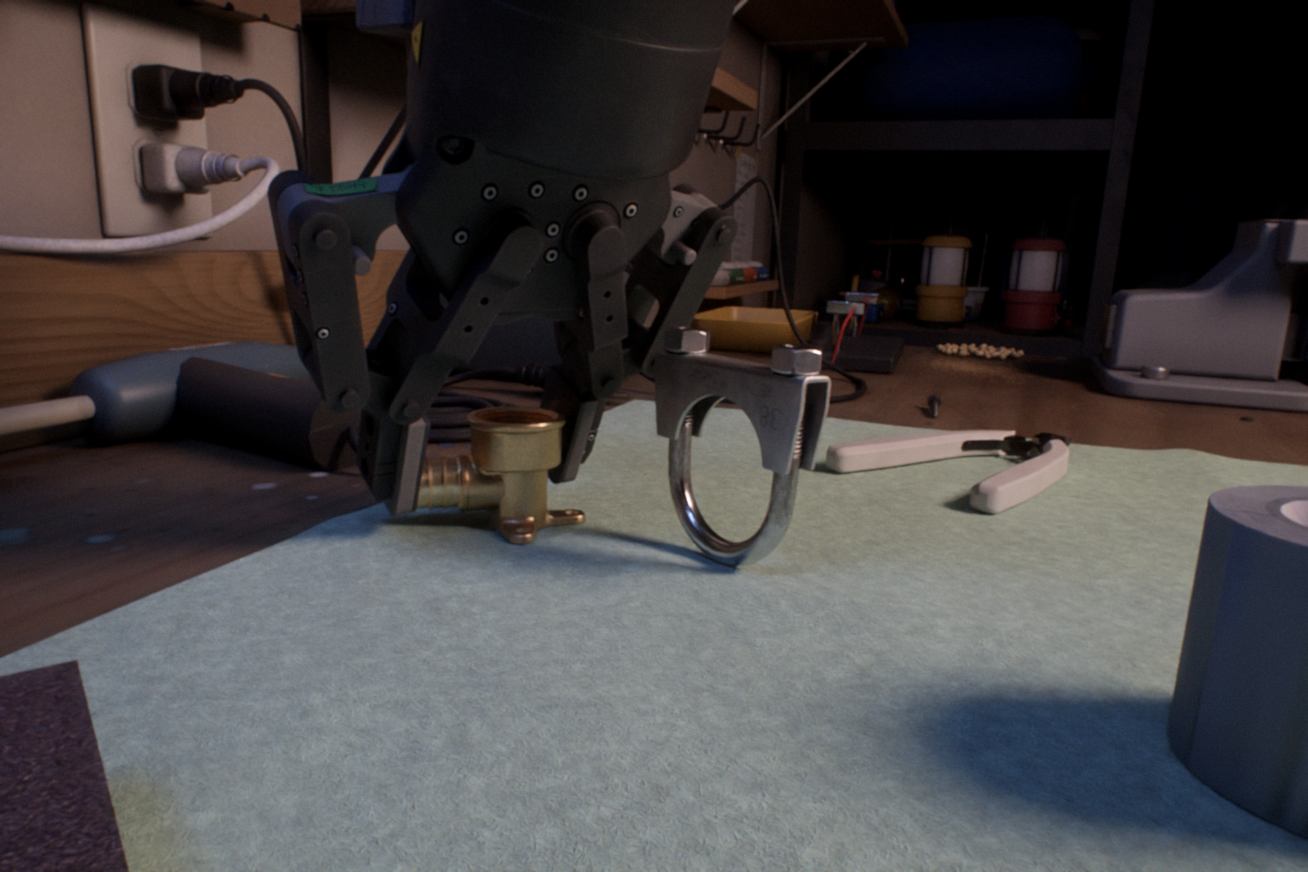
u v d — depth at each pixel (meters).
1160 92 3.999
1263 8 3.834
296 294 0.228
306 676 0.198
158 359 0.416
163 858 0.141
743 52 1.502
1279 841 0.154
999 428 0.518
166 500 0.333
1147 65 3.857
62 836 0.105
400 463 0.271
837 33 1.515
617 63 0.197
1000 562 0.284
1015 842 0.151
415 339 0.248
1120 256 4.065
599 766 0.168
